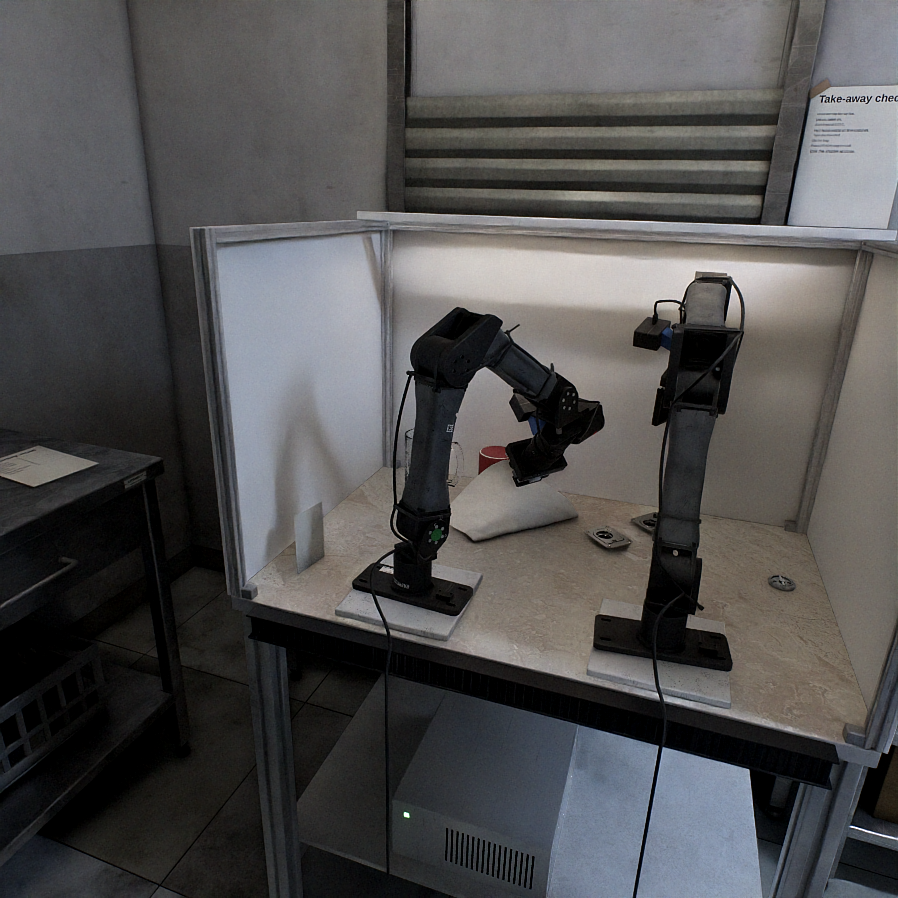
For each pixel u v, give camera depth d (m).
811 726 0.833
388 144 1.822
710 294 1.050
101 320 2.083
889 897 1.462
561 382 1.101
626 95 1.616
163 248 2.244
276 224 1.021
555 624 1.020
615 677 0.896
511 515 1.282
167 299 2.306
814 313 1.209
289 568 1.152
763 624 1.034
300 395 1.190
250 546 1.105
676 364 0.946
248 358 1.028
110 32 1.970
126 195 2.107
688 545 0.910
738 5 1.504
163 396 2.383
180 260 2.236
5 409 1.824
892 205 1.526
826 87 1.492
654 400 1.353
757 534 1.317
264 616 1.025
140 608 2.400
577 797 1.407
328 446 1.319
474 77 1.742
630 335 1.328
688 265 1.252
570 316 1.354
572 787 1.431
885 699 0.772
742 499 1.359
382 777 1.443
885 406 0.961
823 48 1.477
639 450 1.397
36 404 1.911
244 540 1.086
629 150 1.646
